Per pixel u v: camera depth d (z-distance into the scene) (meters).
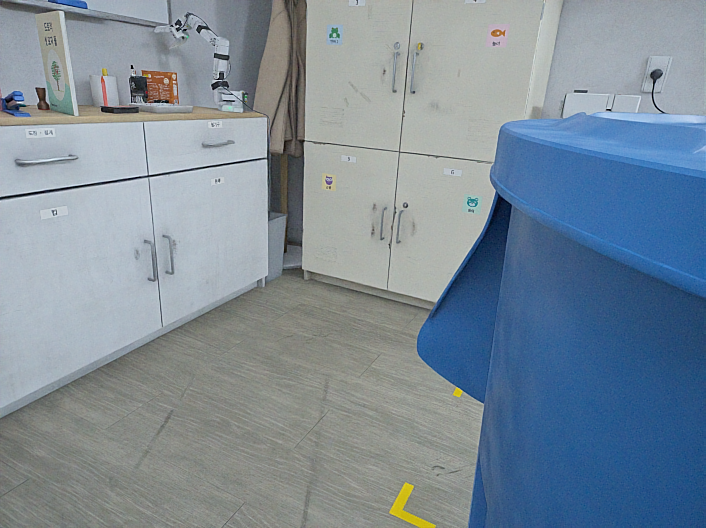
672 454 0.178
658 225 0.157
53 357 1.314
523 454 0.280
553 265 0.244
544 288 0.254
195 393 1.414
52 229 1.238
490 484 0.342
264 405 1.379
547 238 0.251
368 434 1.288
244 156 1.842
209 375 1.503
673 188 0.152
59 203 1.240
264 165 1.964
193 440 1.231
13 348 1.214
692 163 0.157
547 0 1.545
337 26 1.833
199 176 1.654
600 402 0.210
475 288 0.449
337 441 1.256
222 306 1.965
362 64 1.831
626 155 0.174
